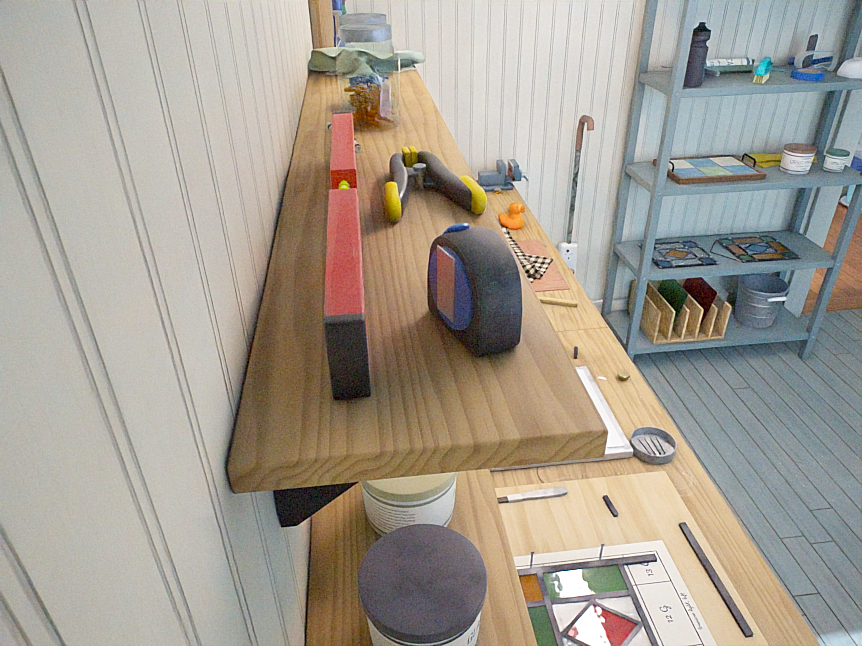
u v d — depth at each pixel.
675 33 2.585
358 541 0.647
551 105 2.676
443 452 0.332
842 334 3.248
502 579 0.607
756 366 3.029
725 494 2.361
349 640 0.557
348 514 0.677
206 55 0.354
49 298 0.160
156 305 0.239
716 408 2.776
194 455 0.273
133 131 0.229
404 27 2.454
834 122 2.866
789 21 2.613
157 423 0.230
